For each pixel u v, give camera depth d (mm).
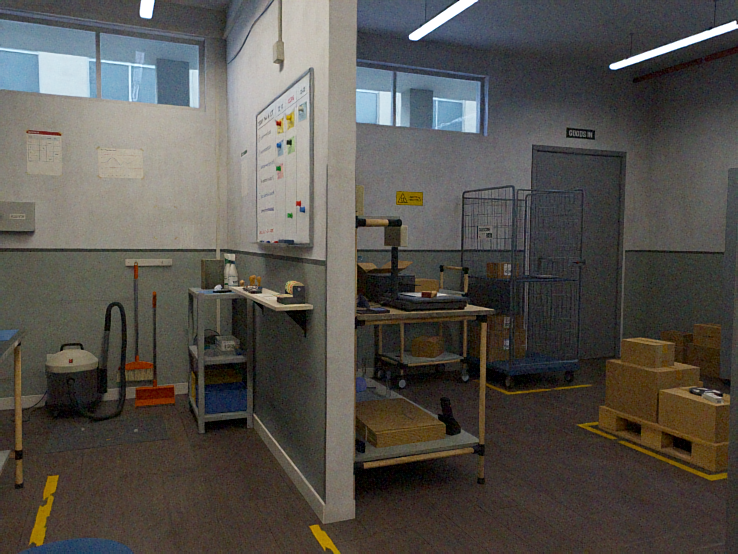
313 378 2729
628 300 6404
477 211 5639
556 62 5882
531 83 5786
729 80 5612
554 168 5948
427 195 5431
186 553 2344
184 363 4708
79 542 1415
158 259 4581
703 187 5861
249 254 3993
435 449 2950
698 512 2752
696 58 5795
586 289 6185
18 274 4249
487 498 2860
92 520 2613
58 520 2613
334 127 2507
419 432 3017
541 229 5930
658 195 6338
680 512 2748
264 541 2438
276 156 3239
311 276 2738
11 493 2884
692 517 2702
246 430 3824
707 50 5554
